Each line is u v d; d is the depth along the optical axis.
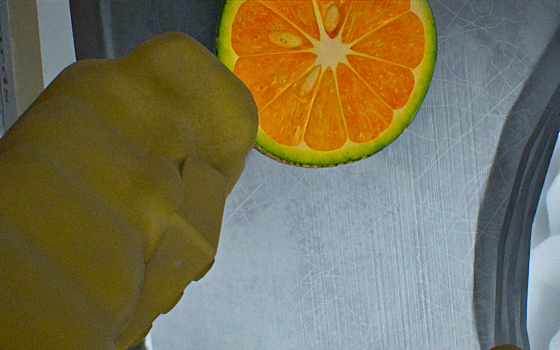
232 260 0.376
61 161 0.123
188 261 0.130
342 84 0.352
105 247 0.112
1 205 0.105
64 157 0.124
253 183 0.376
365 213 0.386
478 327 0.400
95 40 0.366
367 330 0.390
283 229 0.380
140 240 0.124
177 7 0.365
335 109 0.352
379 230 0.388
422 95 0.359
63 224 0.109
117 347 0.132
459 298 0.398
